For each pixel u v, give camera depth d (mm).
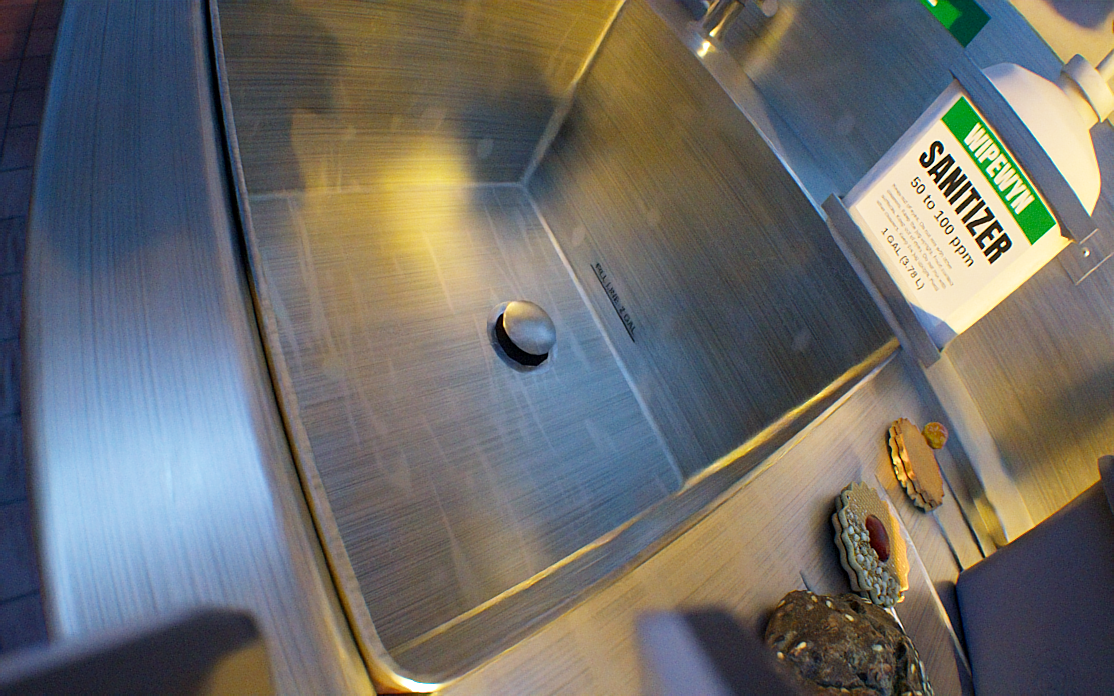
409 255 587
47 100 138
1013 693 211
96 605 88
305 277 506
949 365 446
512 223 701
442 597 417
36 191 123
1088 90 251
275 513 121
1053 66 325
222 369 131
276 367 141
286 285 491
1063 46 327
